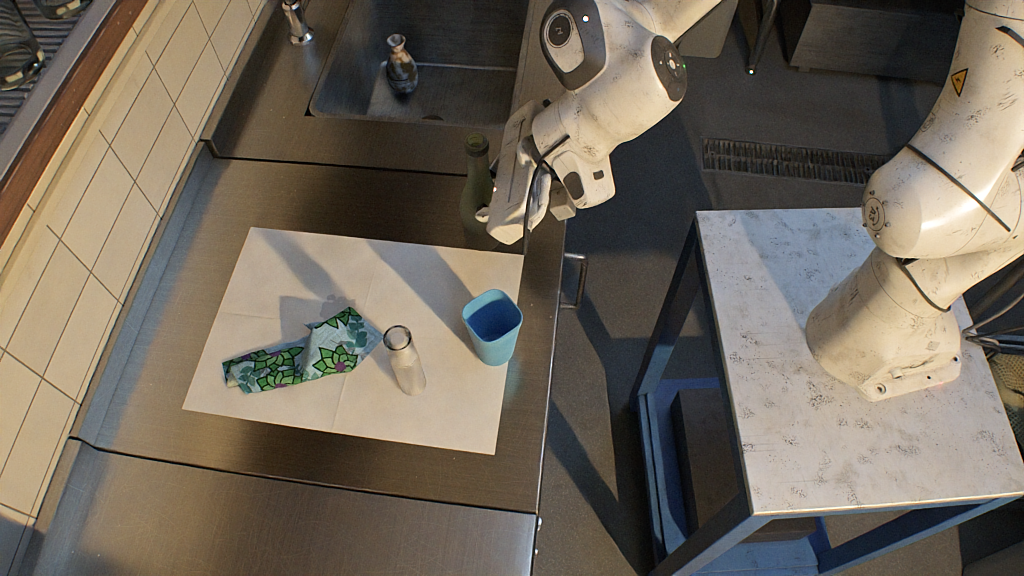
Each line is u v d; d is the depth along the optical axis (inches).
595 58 28.72
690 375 71.55
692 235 43.78
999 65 22.42
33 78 20.17
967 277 28.80
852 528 62.99
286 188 42.59
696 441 57.85
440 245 40.14
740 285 40.05
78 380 33.50
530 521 32.02
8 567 28.94
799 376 37.03
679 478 60.21
